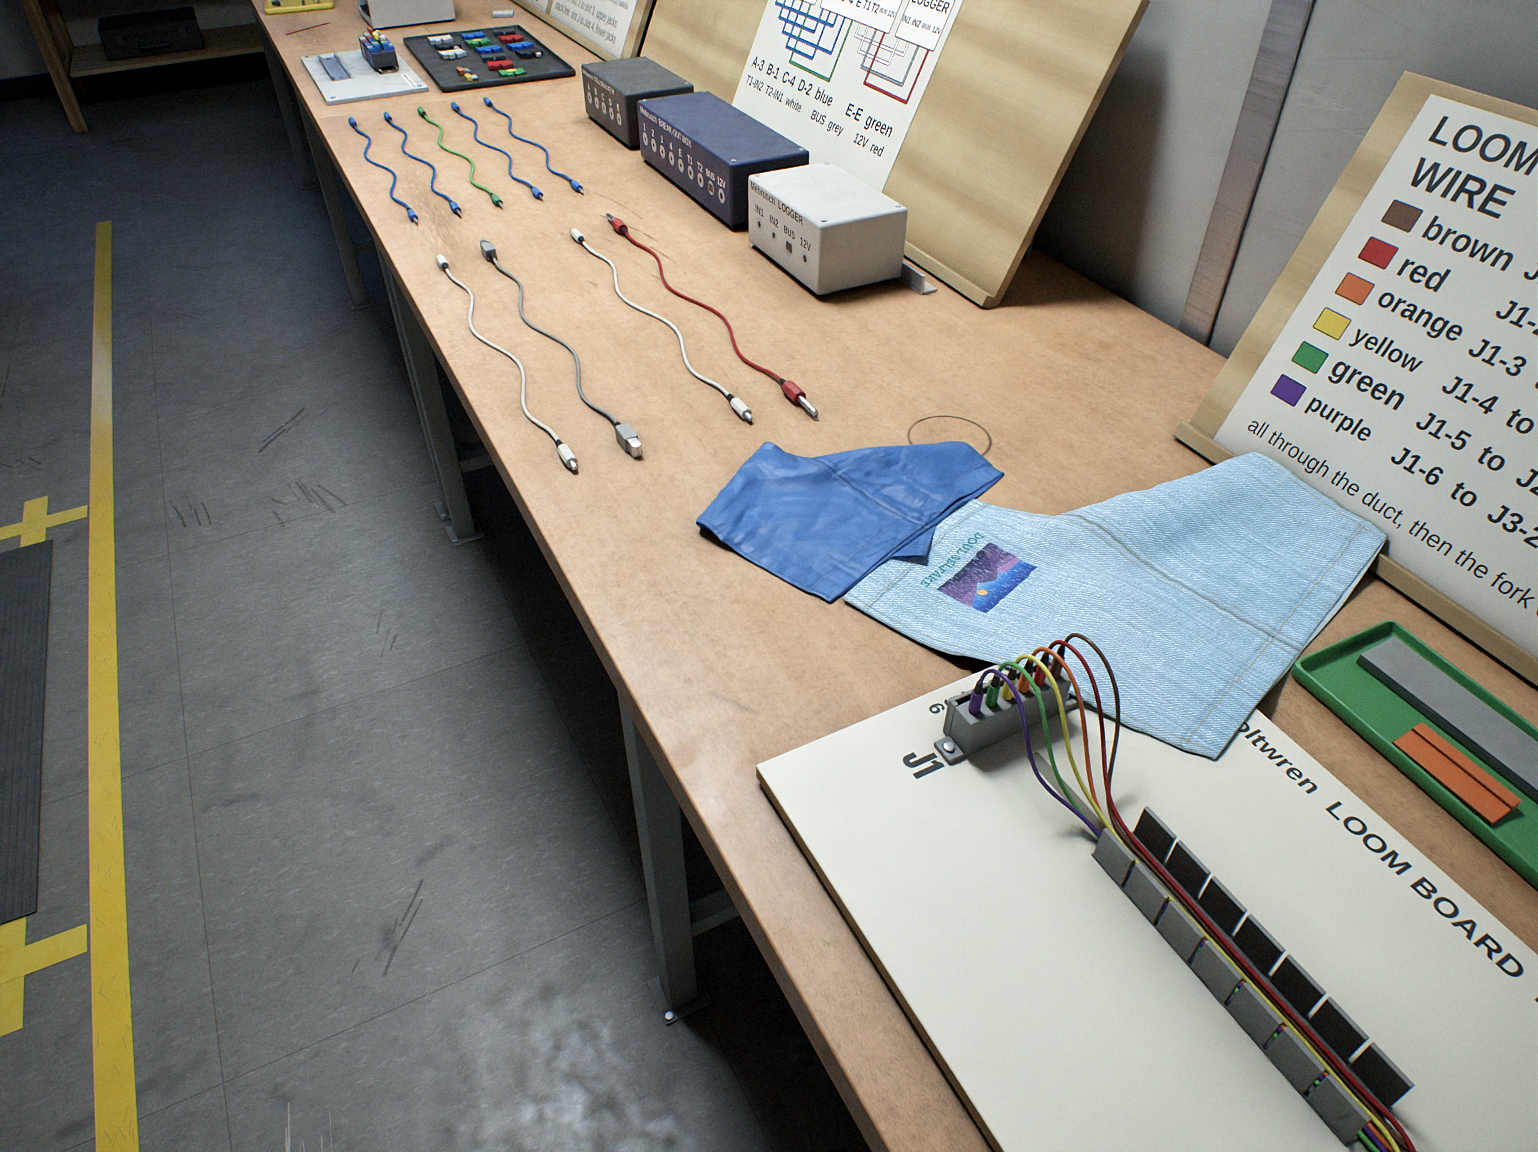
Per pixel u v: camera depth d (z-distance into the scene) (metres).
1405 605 0.709
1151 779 0.572
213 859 1.515
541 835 1.557
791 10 1.371
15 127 4.342
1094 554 0.729
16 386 2.597
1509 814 0.568
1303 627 0.688
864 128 1.237
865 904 0.511
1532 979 0.477
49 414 2.490
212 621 1.917
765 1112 1.246
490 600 1.969
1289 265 0.800
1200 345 1.005
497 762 1.665
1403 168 0.729
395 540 2.109
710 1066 1.289
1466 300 0.693
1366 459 0.747
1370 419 0.746
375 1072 1.276
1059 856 0.533
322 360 2.699
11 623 1.902
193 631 1.895
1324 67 0.816
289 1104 1.243
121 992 1.349
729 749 0.607
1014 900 0.513
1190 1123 0.429
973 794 0.564
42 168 3.914
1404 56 0.756
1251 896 0.514
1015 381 0.946
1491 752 0.591
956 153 1.108
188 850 1.526
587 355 0.978
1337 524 0.751
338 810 1.587
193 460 2.334
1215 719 0.602
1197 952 0.488
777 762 0.580
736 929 1.438
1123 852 0.505
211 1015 1.329
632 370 0.956
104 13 4.655
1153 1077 0.444
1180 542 0.745
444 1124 1.229
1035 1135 0.426
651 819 1.050
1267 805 0.558
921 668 0.660
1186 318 1.028
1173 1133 0.426
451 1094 1.257
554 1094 1.260
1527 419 0.661
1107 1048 0.454
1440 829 0.564
